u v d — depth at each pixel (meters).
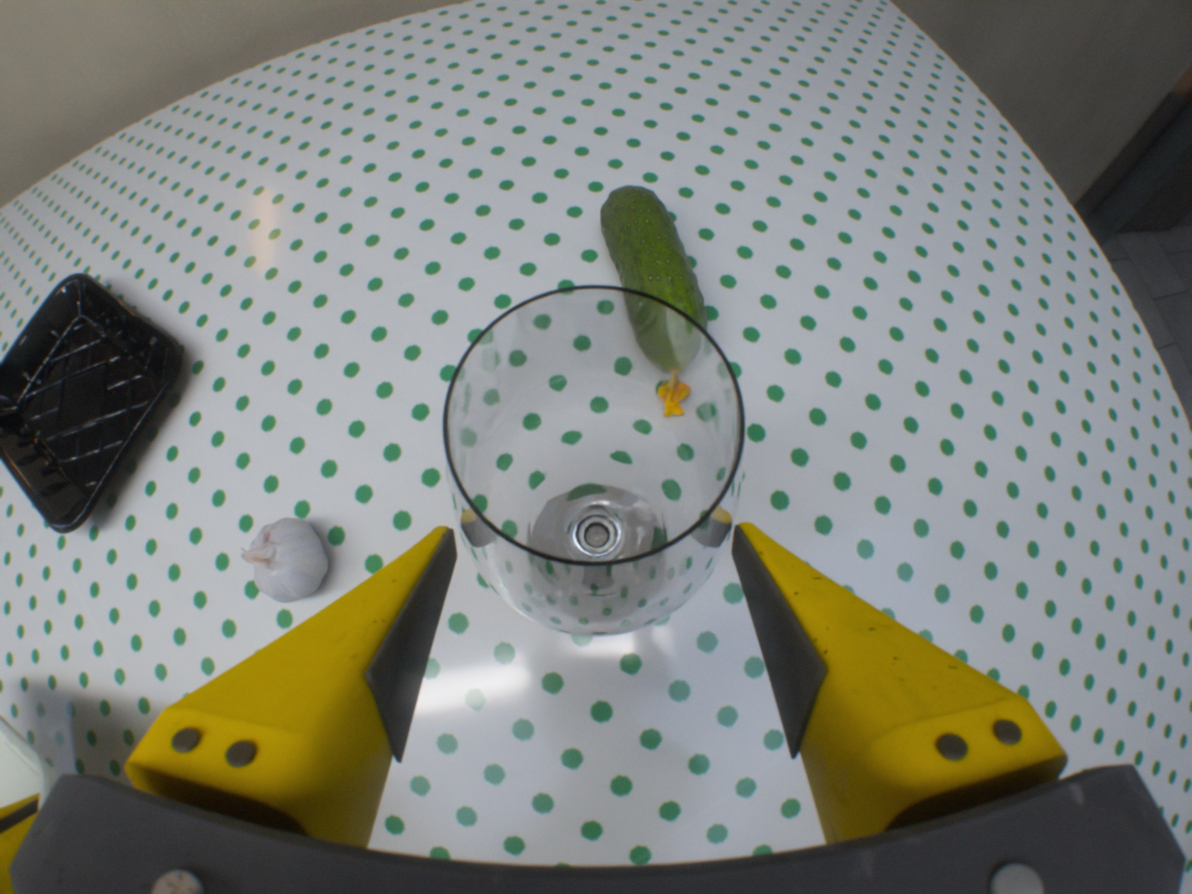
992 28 0.705
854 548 0.314
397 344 0.368
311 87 0.483
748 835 0.261
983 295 0.375
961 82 0.480
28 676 0.287
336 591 0.314
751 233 0.393
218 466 0.342
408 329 0.372
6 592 0.309
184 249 0.413
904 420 0.341
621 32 0.492
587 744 0.283
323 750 0.063
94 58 0.443
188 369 0.370
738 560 0.129
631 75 0.463
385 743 0.083
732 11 0.511
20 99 0.422
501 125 0.441
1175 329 1.382
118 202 0.449
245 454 0.345
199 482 0.339
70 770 0.264
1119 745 0.252
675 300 0.321
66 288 0.367
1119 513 0.311
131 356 0.374
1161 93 0.812
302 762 0.059
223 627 0.306
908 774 0.054
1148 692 0.262
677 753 0.280
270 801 0.052
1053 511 0.315
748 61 0.473
